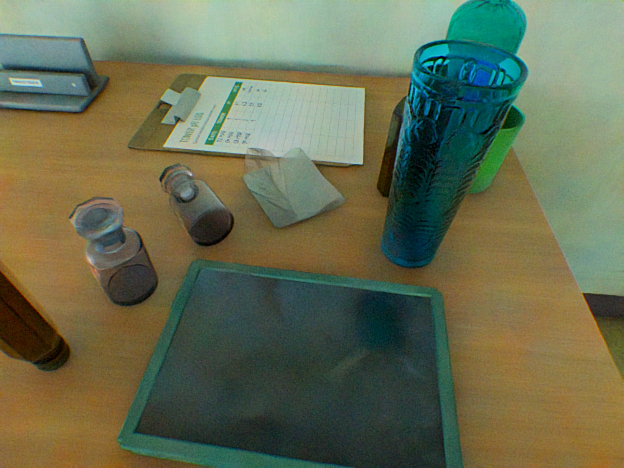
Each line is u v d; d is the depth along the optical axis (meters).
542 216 0.468
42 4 0.706
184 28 0.717
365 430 0.289
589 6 0.635
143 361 0.336
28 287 0.385
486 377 0.333
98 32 0.735
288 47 0.727
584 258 1.082
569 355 0.348
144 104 0.624
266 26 0.702
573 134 0.807
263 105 0.621
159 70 0.705
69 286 0.386
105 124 0.583
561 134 0.809
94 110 0.609
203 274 0.383
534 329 0.365
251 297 0.366
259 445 0.281
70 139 0.555
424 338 0.341
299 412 0.297
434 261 0.418
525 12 0.650
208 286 0.373
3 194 0.475
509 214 0.469
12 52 0.602
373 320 0.352
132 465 0.283
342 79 0.695
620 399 0.322
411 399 0.305
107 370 0.330
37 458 0.284
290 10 0.679
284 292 0.371
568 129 0.800
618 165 0.852
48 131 0.567
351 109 0.618
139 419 0.290
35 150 0.536
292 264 0.411
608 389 0.328
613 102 0.750
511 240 0.441
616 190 0.902
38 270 0.399
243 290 0.371
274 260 0.414
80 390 0.318
